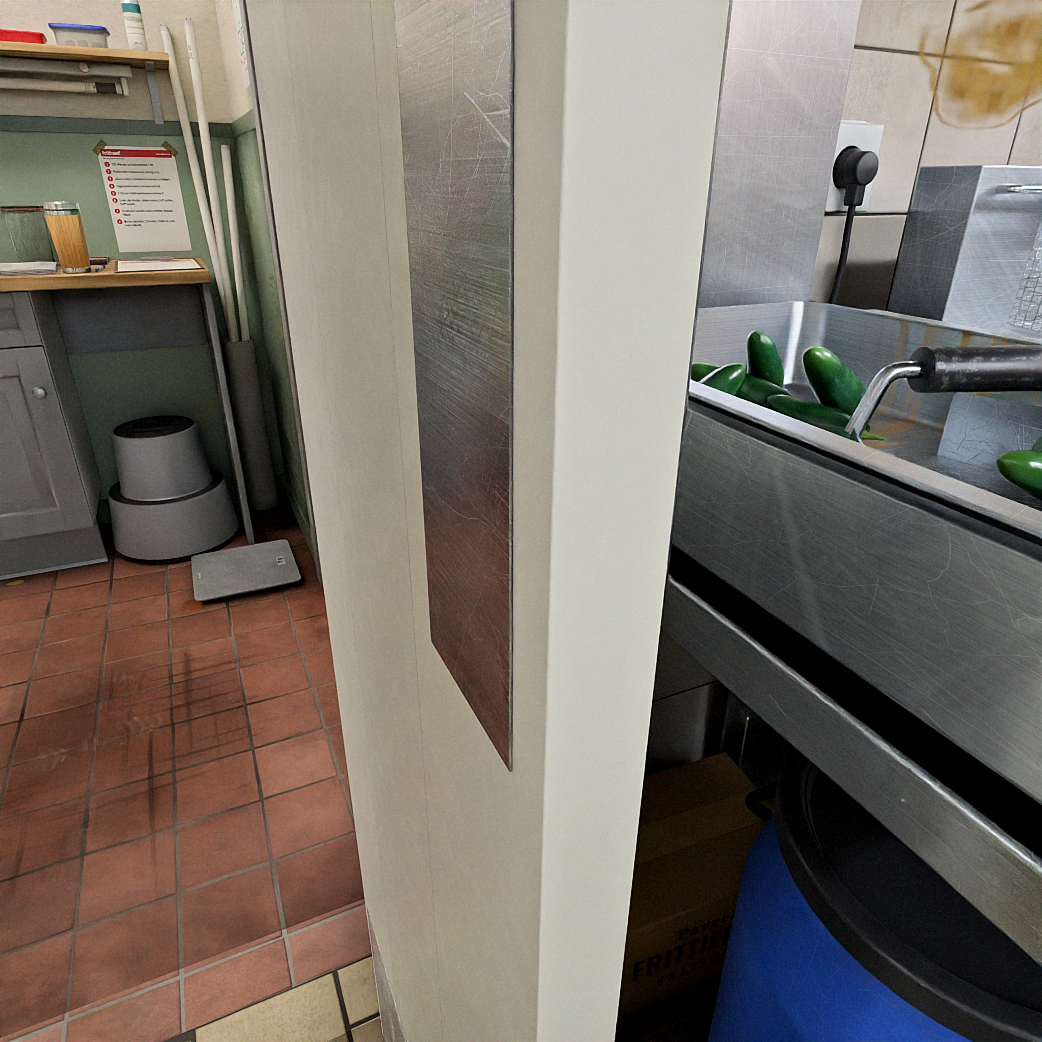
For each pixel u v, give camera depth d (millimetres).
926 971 420
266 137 517
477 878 336
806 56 615
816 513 324
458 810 346
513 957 302
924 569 279
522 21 157
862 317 654
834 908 458
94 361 2330
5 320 1877
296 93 392
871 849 509
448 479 261
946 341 586
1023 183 678
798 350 711
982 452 509
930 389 410
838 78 637
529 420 191
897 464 294
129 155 2154
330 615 686
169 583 2168
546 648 208
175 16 2072
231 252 2372
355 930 1170
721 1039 630
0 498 2037
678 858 879
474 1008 396
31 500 2074
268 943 1151
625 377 181
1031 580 242
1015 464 401
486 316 202
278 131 467
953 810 275
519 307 184
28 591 2120
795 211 675
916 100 800
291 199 468
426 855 447
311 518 2066
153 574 2216
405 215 256
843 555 314
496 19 165
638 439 190
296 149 421
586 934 276
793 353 712
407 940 599
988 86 835
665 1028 851
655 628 223
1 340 1890
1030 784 255
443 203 216
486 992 361
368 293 325
